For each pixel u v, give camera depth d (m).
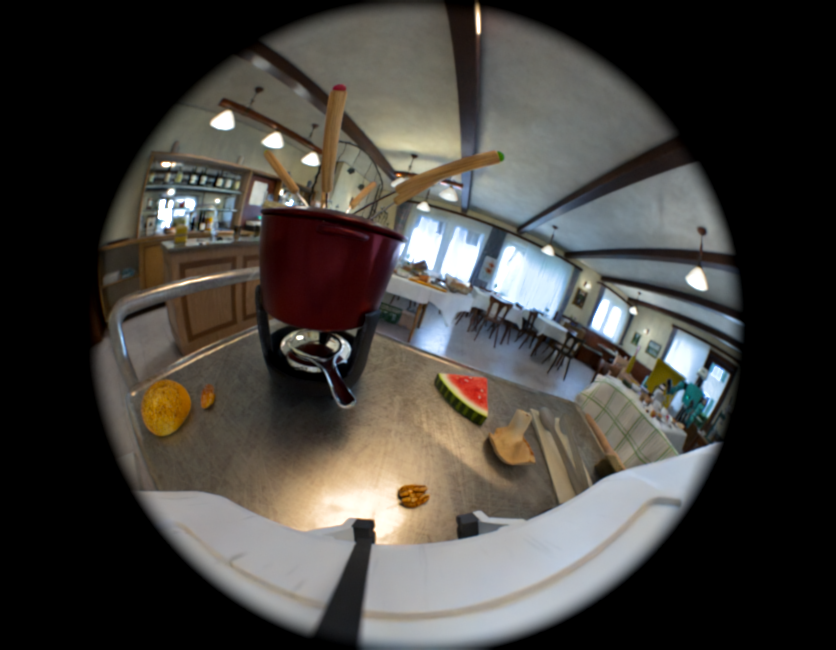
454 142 1.720
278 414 0.176
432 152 2.137
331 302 0.162
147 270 0.627
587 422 0.314
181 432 0.079
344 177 3.256
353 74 0.656
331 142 0.090
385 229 0.152
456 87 0.763
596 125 0.469
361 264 0.158
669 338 2.145
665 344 2.343
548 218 2.596
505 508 0.138
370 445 0.190
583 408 0.350
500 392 0.369
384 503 0.130
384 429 0.217
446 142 1.770
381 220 5.112
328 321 0.170
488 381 0.398
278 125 1.064
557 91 0.395
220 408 0.137
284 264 0.133
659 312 2.497
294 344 0.229
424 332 2.901
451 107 1.062
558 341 3.371
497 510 0.136
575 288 4.404
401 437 0.213
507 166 1.849
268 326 0.188
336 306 0.166
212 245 0.731
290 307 0.152
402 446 0.201
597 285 4.156
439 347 2.571
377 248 0.160
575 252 3.636
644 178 0.485
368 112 1.314
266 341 0.193
